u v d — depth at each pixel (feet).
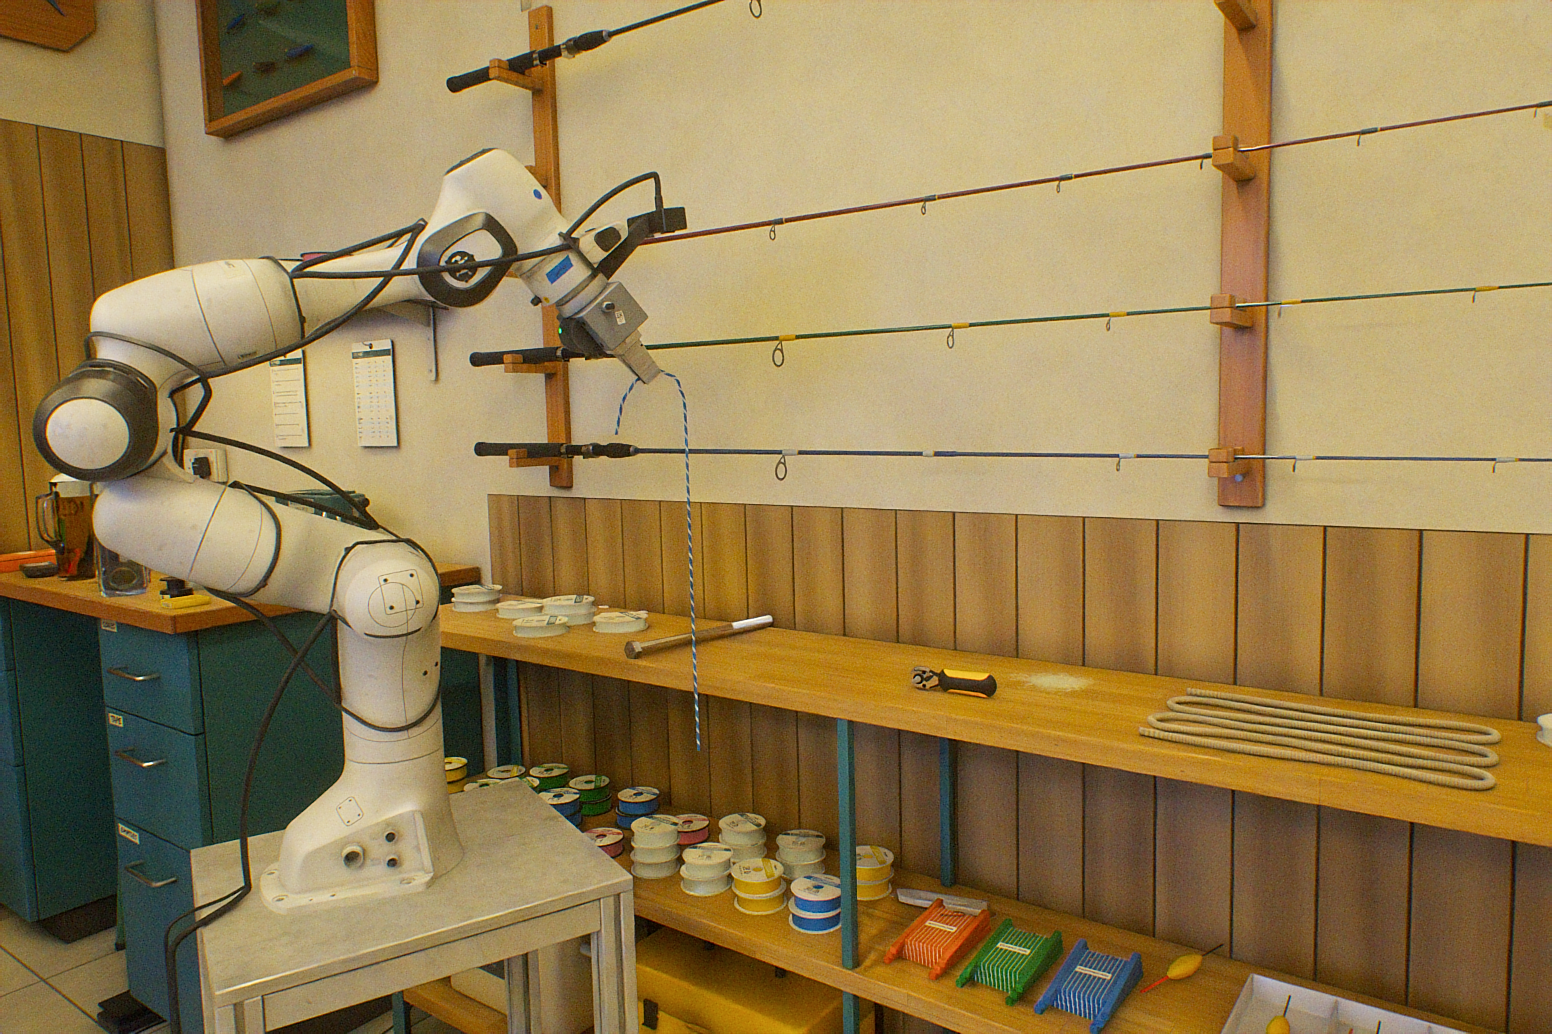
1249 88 3.913
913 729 3.947
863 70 4.938
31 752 7.377
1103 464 4.423
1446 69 3.589
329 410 7.926
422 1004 6.112
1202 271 4.118
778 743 5.608
